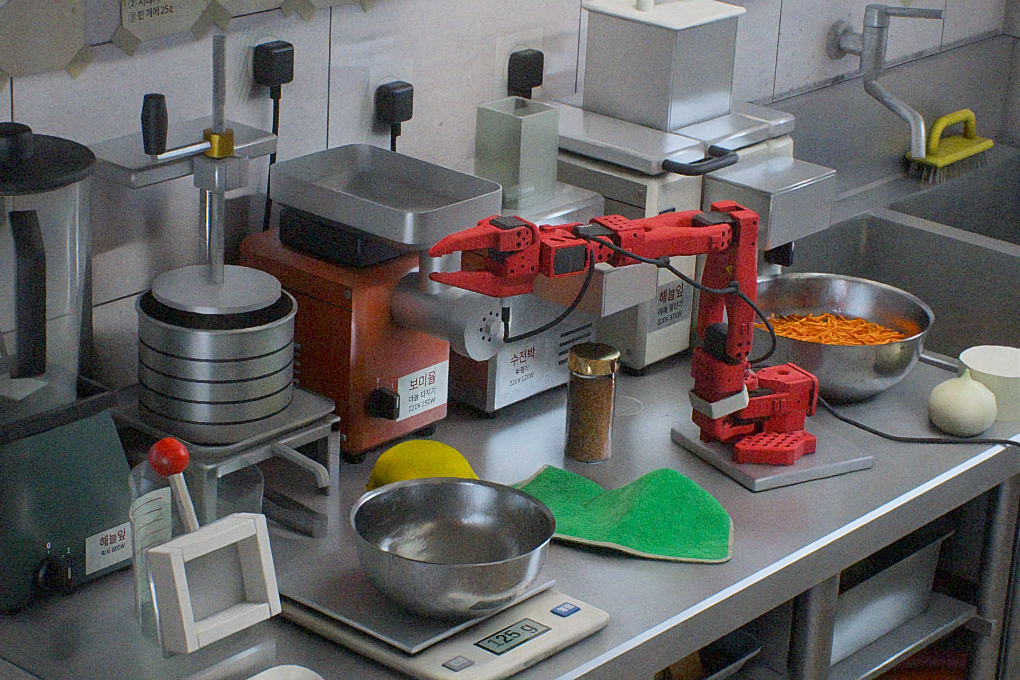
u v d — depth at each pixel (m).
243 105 2.450
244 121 2.457
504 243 2.227
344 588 2.116
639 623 2.147
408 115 2.605
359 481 2.392
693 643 2.191
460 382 2.546
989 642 2.743
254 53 2.442
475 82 2.712
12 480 2.072
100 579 2.172
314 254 2.405
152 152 2.165
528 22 2.754
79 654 2.045
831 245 3.219
